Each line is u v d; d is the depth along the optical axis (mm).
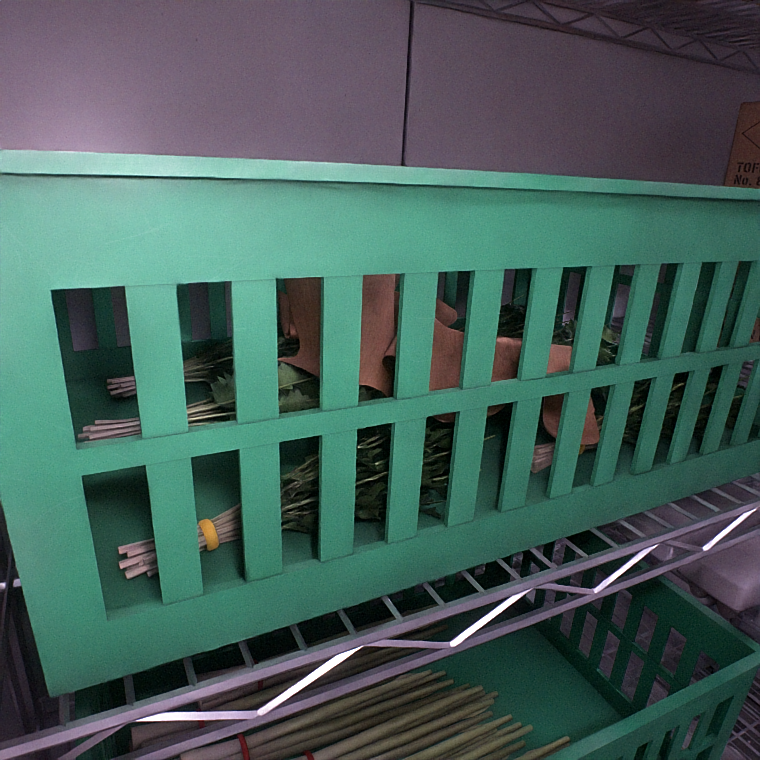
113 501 352
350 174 204
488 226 246
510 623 316
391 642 279
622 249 287
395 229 226
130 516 338
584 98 772
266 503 243
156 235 187
